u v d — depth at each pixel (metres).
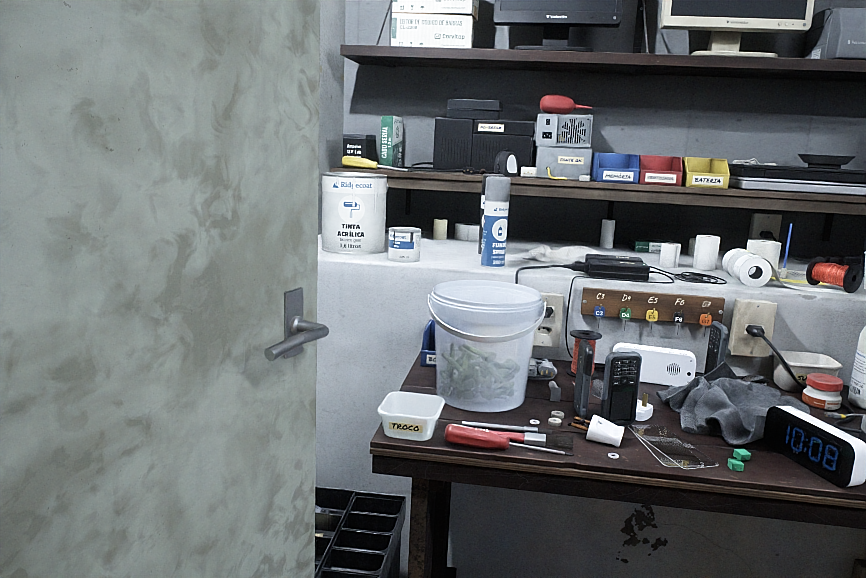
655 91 1.931
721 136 1.931
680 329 1.442
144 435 0.714
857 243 1.938
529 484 1.016
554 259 1.681
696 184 1.712
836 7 1.684
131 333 0.680
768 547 1.515
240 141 0.787
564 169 1.863
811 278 1.496
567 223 2.043
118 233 0.650
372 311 1.533
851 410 1.248
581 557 1.585
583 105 1.967
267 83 0.817
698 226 1.991
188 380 0.762
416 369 1.375
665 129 1.948
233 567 0.882
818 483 0.970
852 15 1.653
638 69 1.786
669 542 1.546
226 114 0.761
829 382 1.254
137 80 0.647
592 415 1.179
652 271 1.480
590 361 1.132
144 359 0.700
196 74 0.713
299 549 1.023
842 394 1.350
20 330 0.573
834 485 0.966
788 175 1.692
